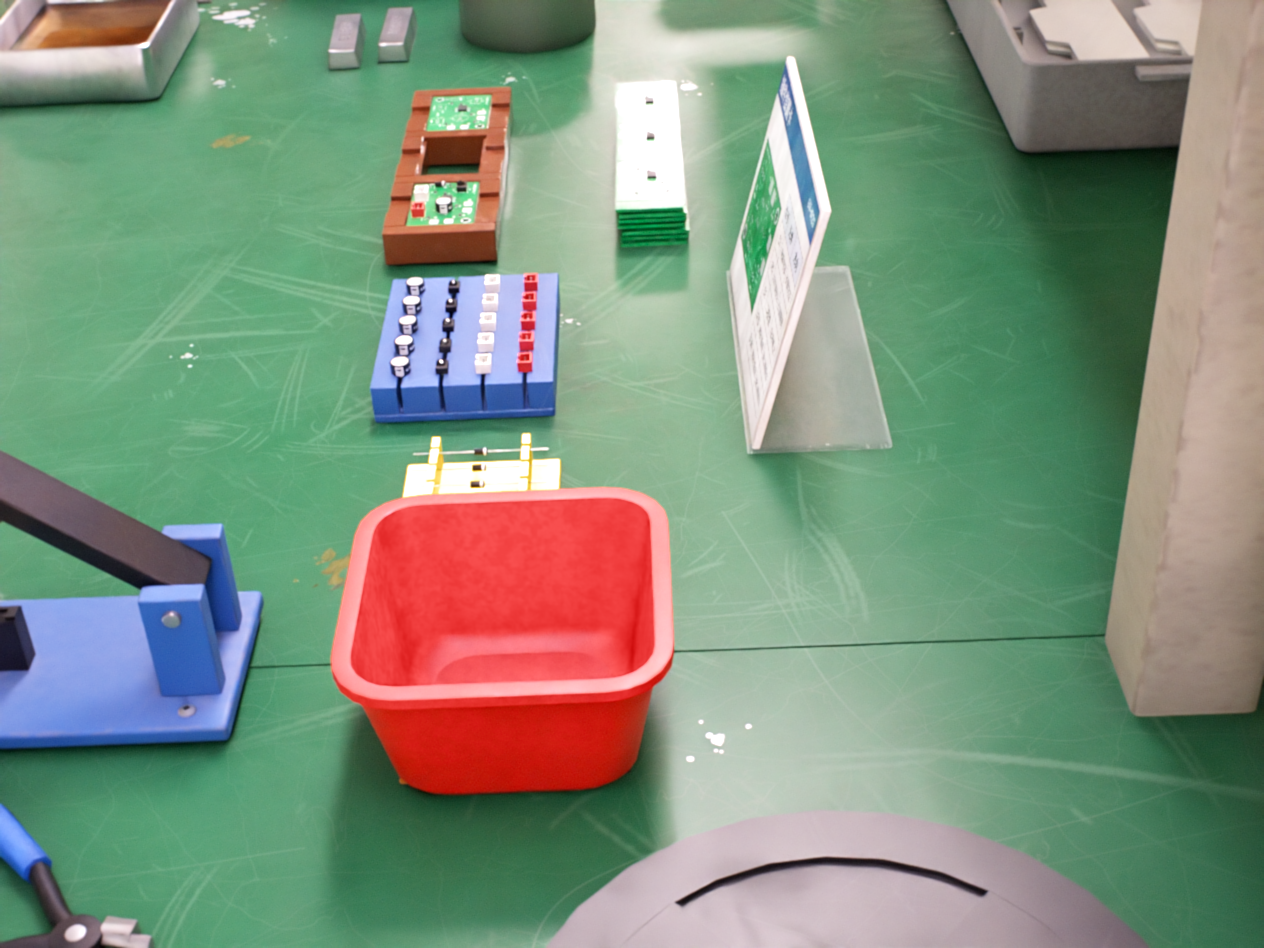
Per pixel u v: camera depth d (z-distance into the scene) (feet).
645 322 2.518
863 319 2.502
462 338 2.389
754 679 1.872
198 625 1.780
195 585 1.779
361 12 3.639
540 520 1.865
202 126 3.173
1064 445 2.218
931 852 1.589
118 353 2.502
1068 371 2.364
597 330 2.505
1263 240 1.489
